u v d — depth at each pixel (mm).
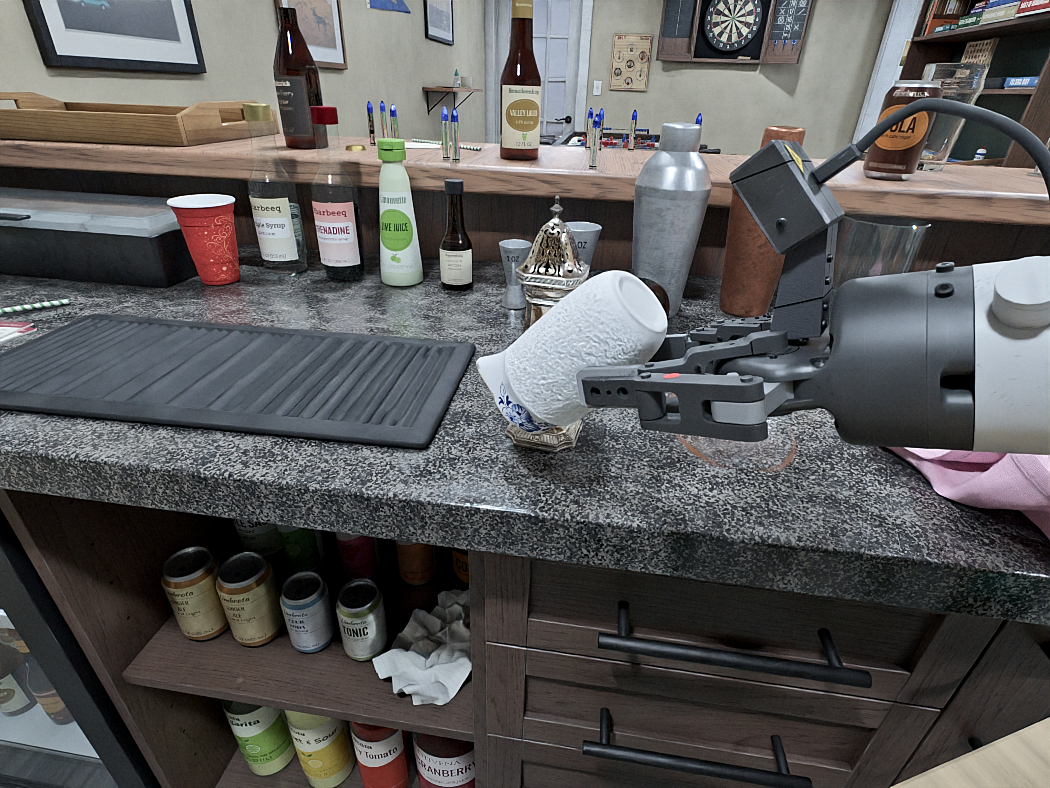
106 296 706
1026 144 209
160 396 479
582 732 553
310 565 834
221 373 519
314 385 505
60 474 418
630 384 270
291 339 585
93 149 839
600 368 287
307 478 395
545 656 503
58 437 429
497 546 388
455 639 702
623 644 416
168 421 444
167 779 795
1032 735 242
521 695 537
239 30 1724
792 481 409
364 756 827
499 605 478
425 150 924
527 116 805
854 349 214
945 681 444
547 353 309
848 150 223
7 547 568
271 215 749
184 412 451
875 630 439
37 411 455
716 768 481
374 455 421
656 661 484
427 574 818
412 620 736
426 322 662
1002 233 779
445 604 764
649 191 620
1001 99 2979
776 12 4424
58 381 490
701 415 229
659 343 300
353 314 677
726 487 400
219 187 912
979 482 372
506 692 538
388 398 481
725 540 356
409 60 3141
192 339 584
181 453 416
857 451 447
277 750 908
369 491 384
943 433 208
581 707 546
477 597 507
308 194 896
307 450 424
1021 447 200
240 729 856
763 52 4548
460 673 686
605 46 4739
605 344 290
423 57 3360
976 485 374
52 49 1142
